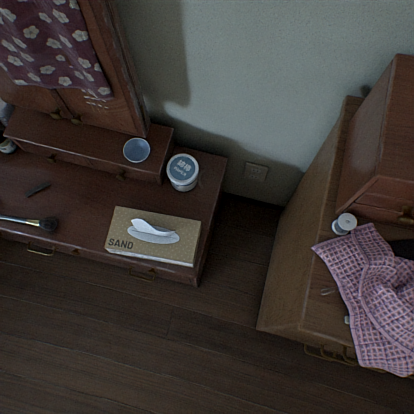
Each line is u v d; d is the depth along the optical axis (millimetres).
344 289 735
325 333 725
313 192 1004
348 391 1502
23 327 1576
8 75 882
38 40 761
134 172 1215
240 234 1667
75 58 790
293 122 1065
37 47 772
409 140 604
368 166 640
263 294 1568
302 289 842
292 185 1452
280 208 1679
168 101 1130
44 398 1508
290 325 904
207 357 1535
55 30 737
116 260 1418
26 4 688
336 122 948
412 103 620
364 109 746
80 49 756
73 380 1521
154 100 1146
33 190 1256
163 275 1488
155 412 1488
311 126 1062
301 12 736
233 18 788
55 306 1595
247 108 1058
